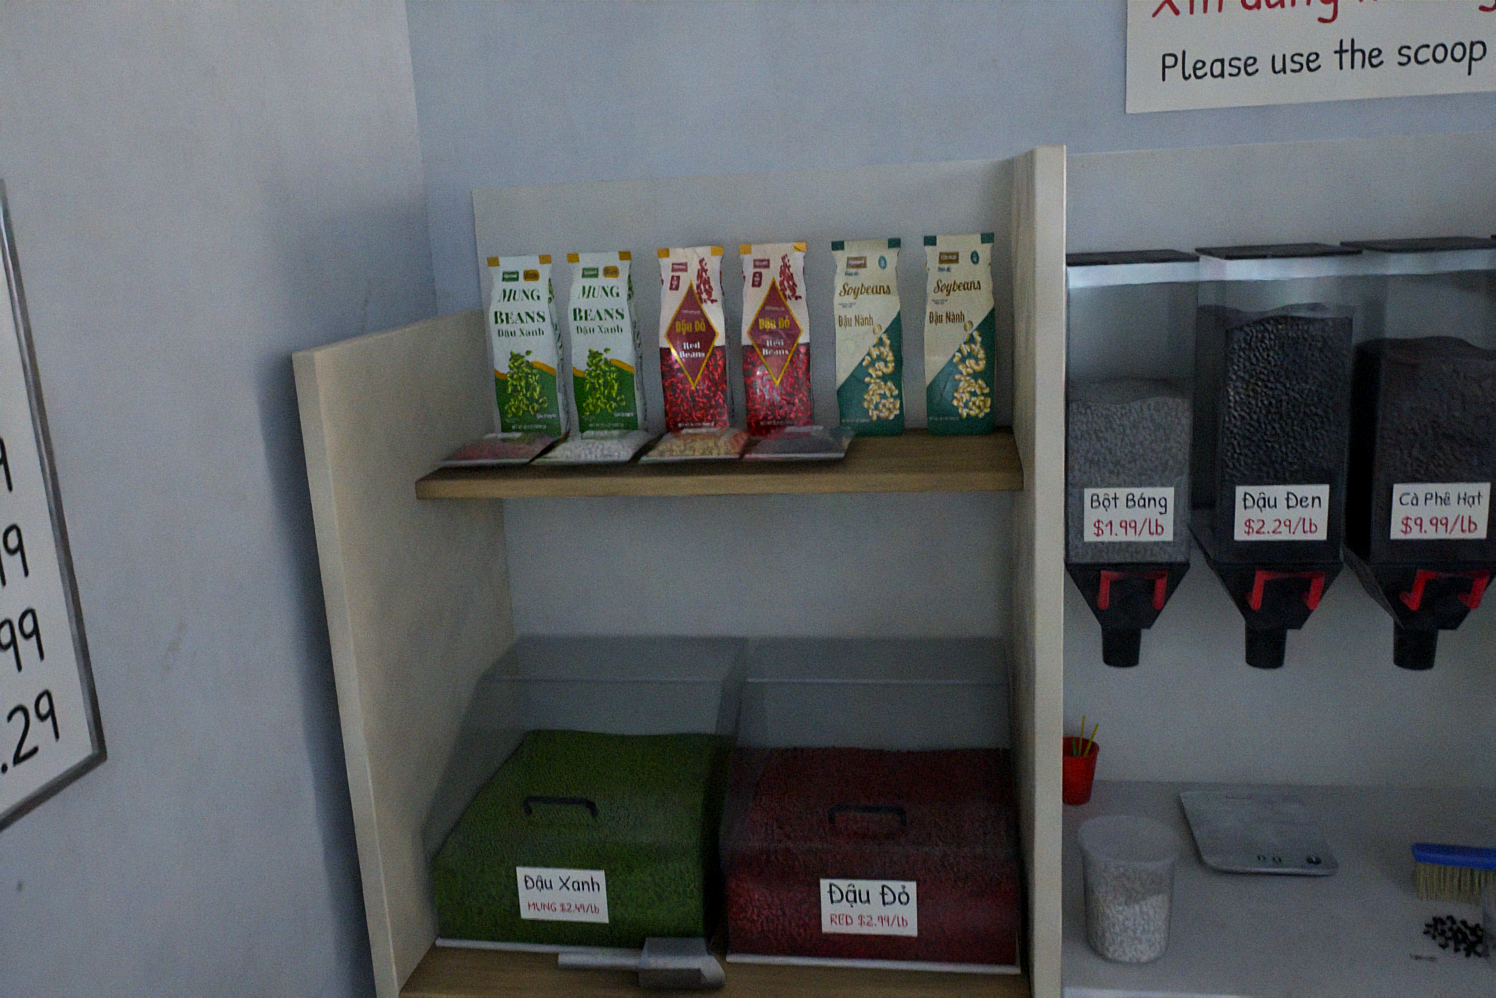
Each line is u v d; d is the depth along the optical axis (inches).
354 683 60.02
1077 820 72.47
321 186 63.62
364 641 60.73
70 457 45.31
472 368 74.82
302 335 61.56
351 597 59.49
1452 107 66.31
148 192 49.92
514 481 65.63
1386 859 66.68
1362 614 72.50
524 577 80.28
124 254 48.42
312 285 62.59
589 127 73.68
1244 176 68.10
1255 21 66.63
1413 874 64.56
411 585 66.05
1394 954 58.64
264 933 57.47
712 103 72.25
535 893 65.74
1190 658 74.68
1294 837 67.99
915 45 69.80
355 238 67.16
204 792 53.06
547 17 72.60
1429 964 57.77
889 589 76.63
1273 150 67.58
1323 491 62.09
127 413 48.47
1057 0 68.13
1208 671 74.69
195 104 53.11
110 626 47.32
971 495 74.50
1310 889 64.29
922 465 63.82
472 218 76.05
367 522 61.21
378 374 62.60
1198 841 68.10
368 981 67.46
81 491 45.86
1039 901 57.03
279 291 59.52
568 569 79.67
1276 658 65.46
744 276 71.68
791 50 70.90
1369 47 66.06
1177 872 66.51
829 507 76.04
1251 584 63.72
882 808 61.85
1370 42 66.00
